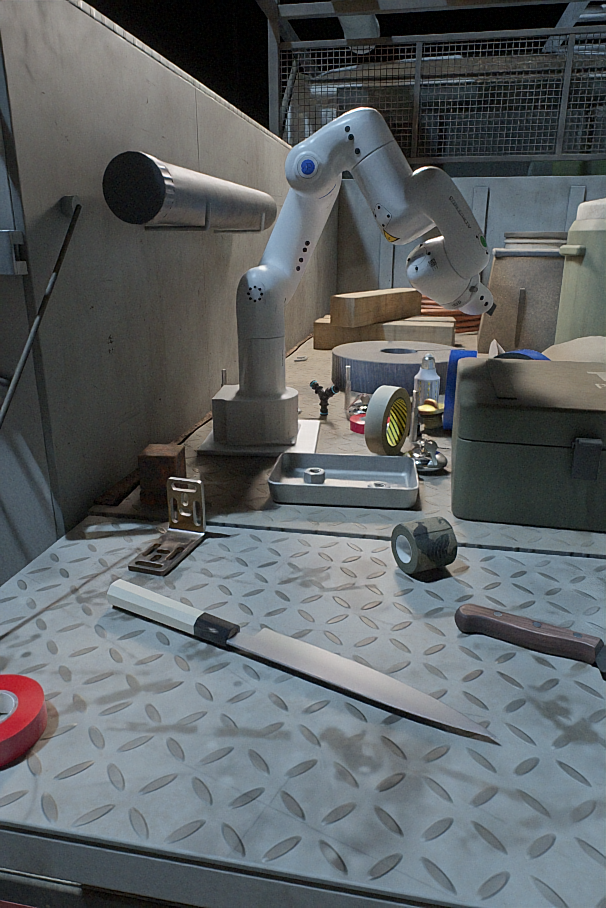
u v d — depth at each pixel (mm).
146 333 956
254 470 956
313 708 469
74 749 430
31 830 377
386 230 948
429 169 896
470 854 357
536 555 699
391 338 1965
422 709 456
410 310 2131
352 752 428
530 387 821
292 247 1083
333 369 1526
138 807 386
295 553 702
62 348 735
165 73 966
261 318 999
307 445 1041
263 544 722
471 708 469
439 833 370
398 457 921
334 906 349
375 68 2760
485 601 609
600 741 438
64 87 707
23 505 765
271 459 1004
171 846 361
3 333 697
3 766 416
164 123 974
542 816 381
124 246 870
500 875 345
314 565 676
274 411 1030
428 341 1941
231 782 404
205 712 464
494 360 992
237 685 493
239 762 420
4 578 806
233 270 1369
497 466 753
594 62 2606
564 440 727
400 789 399
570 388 816
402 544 670
